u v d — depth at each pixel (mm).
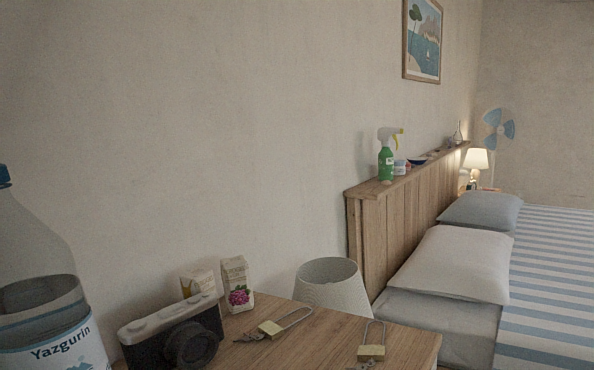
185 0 554
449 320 1199
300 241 932
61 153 428
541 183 3372
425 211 1873
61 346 348
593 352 1035
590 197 3265
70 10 417
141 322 468
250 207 745
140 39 499
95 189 468
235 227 712
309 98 894
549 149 3256
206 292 554
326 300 759
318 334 587
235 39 655
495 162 3454
